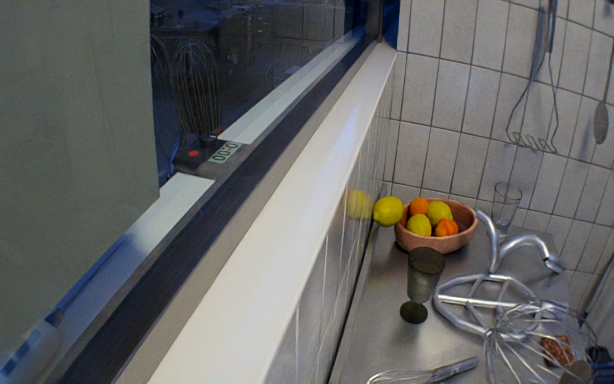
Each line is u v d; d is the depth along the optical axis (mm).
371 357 786
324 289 462
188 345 261
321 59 993
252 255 352
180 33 4463
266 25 7306
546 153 1127
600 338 1236
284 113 555
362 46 1003
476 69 1102
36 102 147
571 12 915
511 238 1053
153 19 4506
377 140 879
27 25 130
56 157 167
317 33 7098
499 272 1010
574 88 1008
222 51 4855
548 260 964
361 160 626
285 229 387
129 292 254
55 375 183
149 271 275
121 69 208
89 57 178
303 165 500
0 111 125
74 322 260
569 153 1098
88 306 278
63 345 239
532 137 1074
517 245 1033
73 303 277
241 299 305
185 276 274
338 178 476
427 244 1030
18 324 144
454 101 1166
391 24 1695
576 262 1236
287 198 434
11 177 138
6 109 129
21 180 145
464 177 1258
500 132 1156
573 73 990
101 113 198
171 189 439
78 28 164
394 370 699
